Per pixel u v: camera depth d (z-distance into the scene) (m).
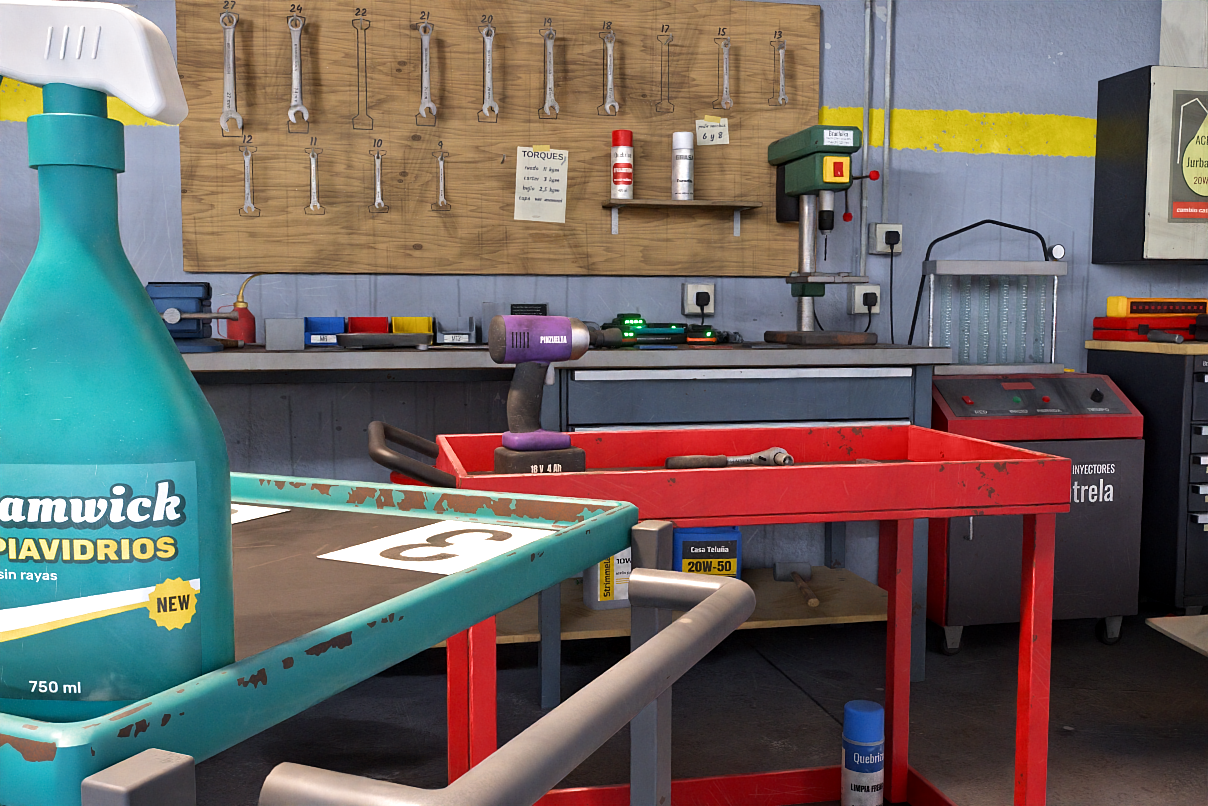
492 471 1.729
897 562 1.853
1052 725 2.743
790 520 1.381
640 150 3.381
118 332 0.417
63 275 0.414
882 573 3.604
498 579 0.603
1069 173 3.704
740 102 3.432
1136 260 3.526
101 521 0.411
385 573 0.668
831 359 2.888
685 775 2.446
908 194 3.593
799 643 3.412
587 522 0.715
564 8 3.300
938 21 3.566
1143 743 2.630
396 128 3.229
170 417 0.418
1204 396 3.301
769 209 3.479
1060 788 2.383
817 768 1.889
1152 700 2.920
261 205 3.171
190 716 0.400
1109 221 3.649
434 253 3.280
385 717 2.790
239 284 3.197
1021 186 3.672
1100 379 3.439
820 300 3.561
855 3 3.505
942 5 3.565
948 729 2.716
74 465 0.409
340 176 3.208
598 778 2.430
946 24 3.573
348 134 3.204
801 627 3.583
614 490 1.332
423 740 2.642
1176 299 3.645
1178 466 3.314
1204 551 3.345
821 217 3.179
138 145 3.112
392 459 1.326
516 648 3.357
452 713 1.720
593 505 0.795
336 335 2.820
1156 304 3.621
